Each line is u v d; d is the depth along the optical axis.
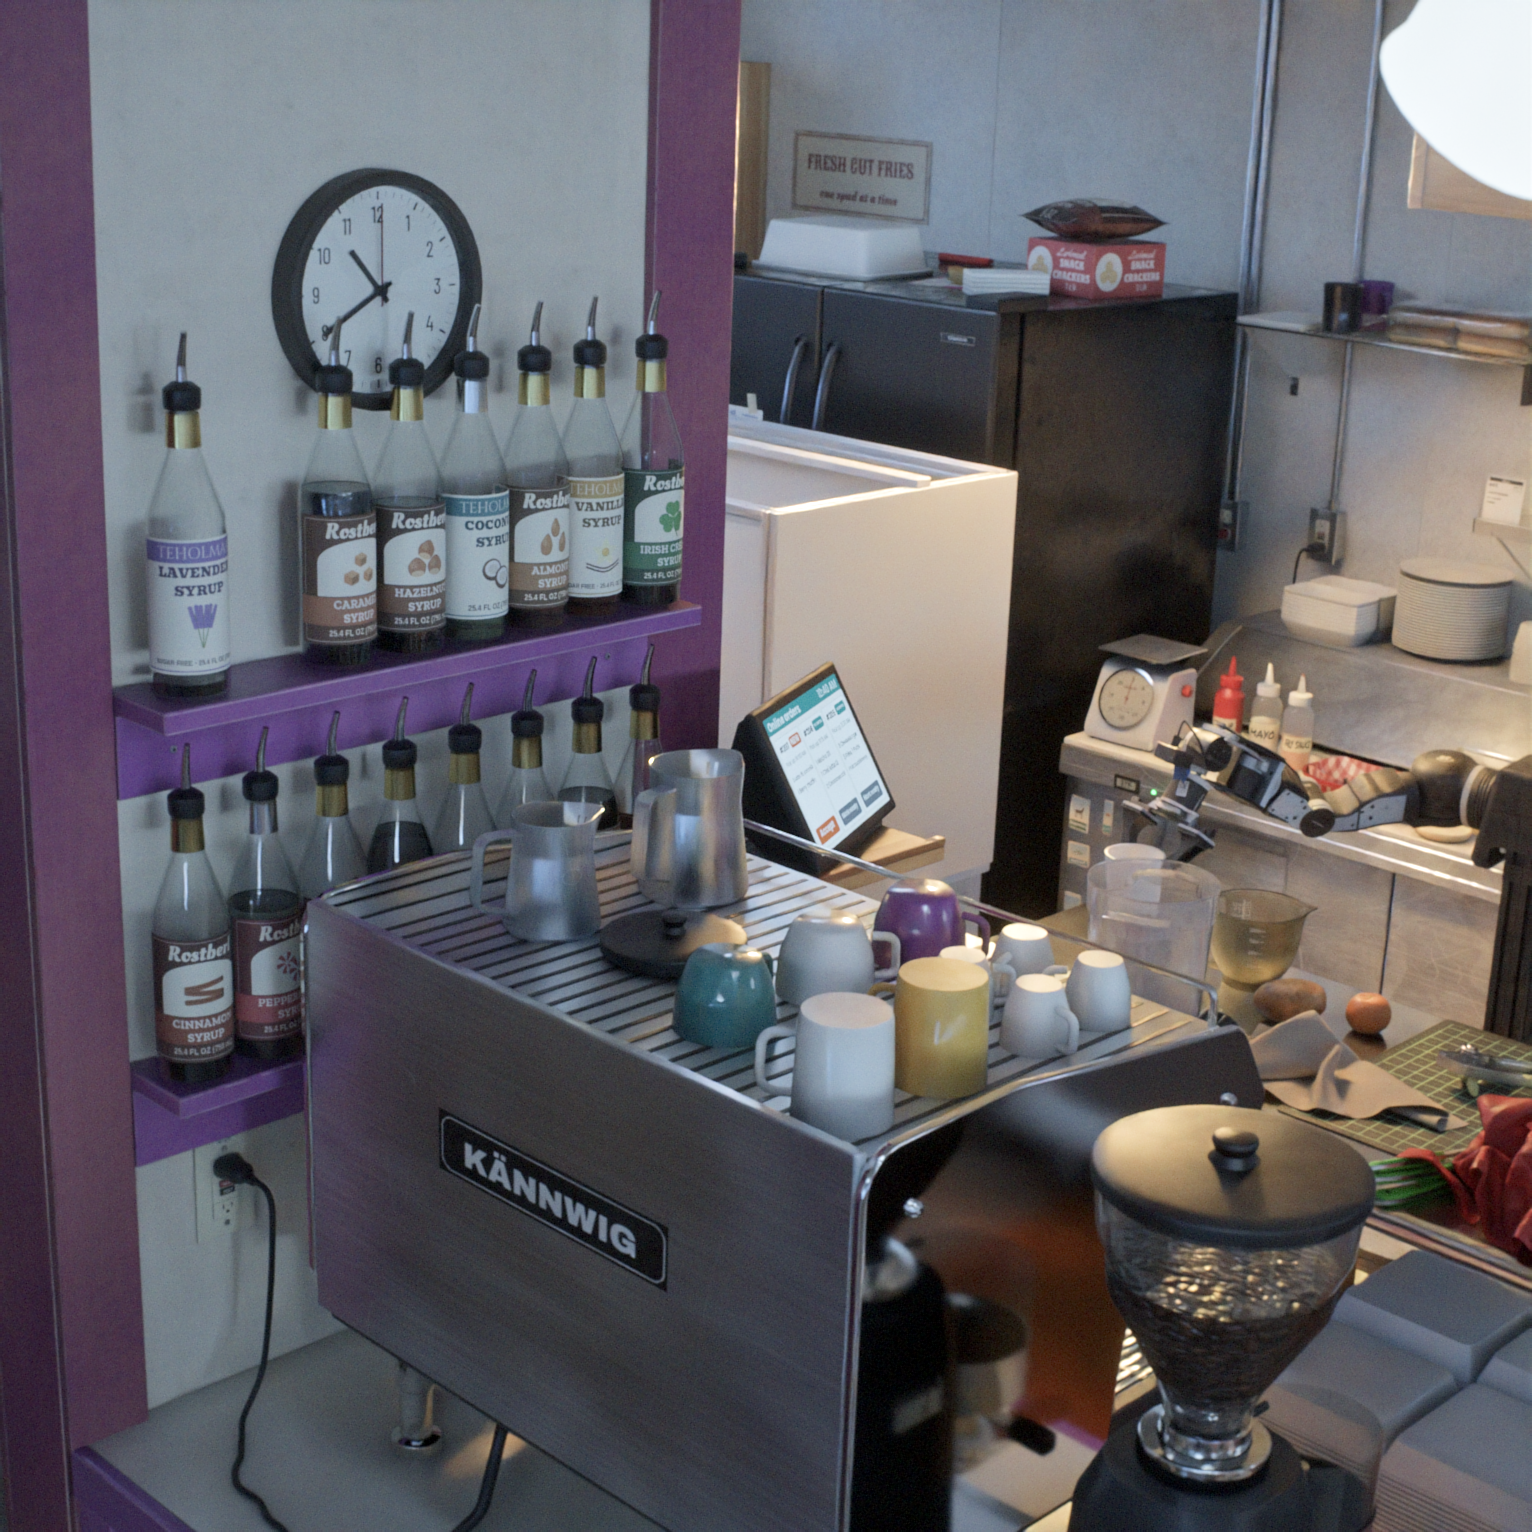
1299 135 5.260
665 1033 2.135
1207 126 5.418
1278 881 4.711
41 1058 2.349
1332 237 5.251
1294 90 5.248
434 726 2.584
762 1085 1.995
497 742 2.678
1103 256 4.971
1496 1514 3.057
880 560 4.173
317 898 2.333
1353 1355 3.357
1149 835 4.884
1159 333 5.051
